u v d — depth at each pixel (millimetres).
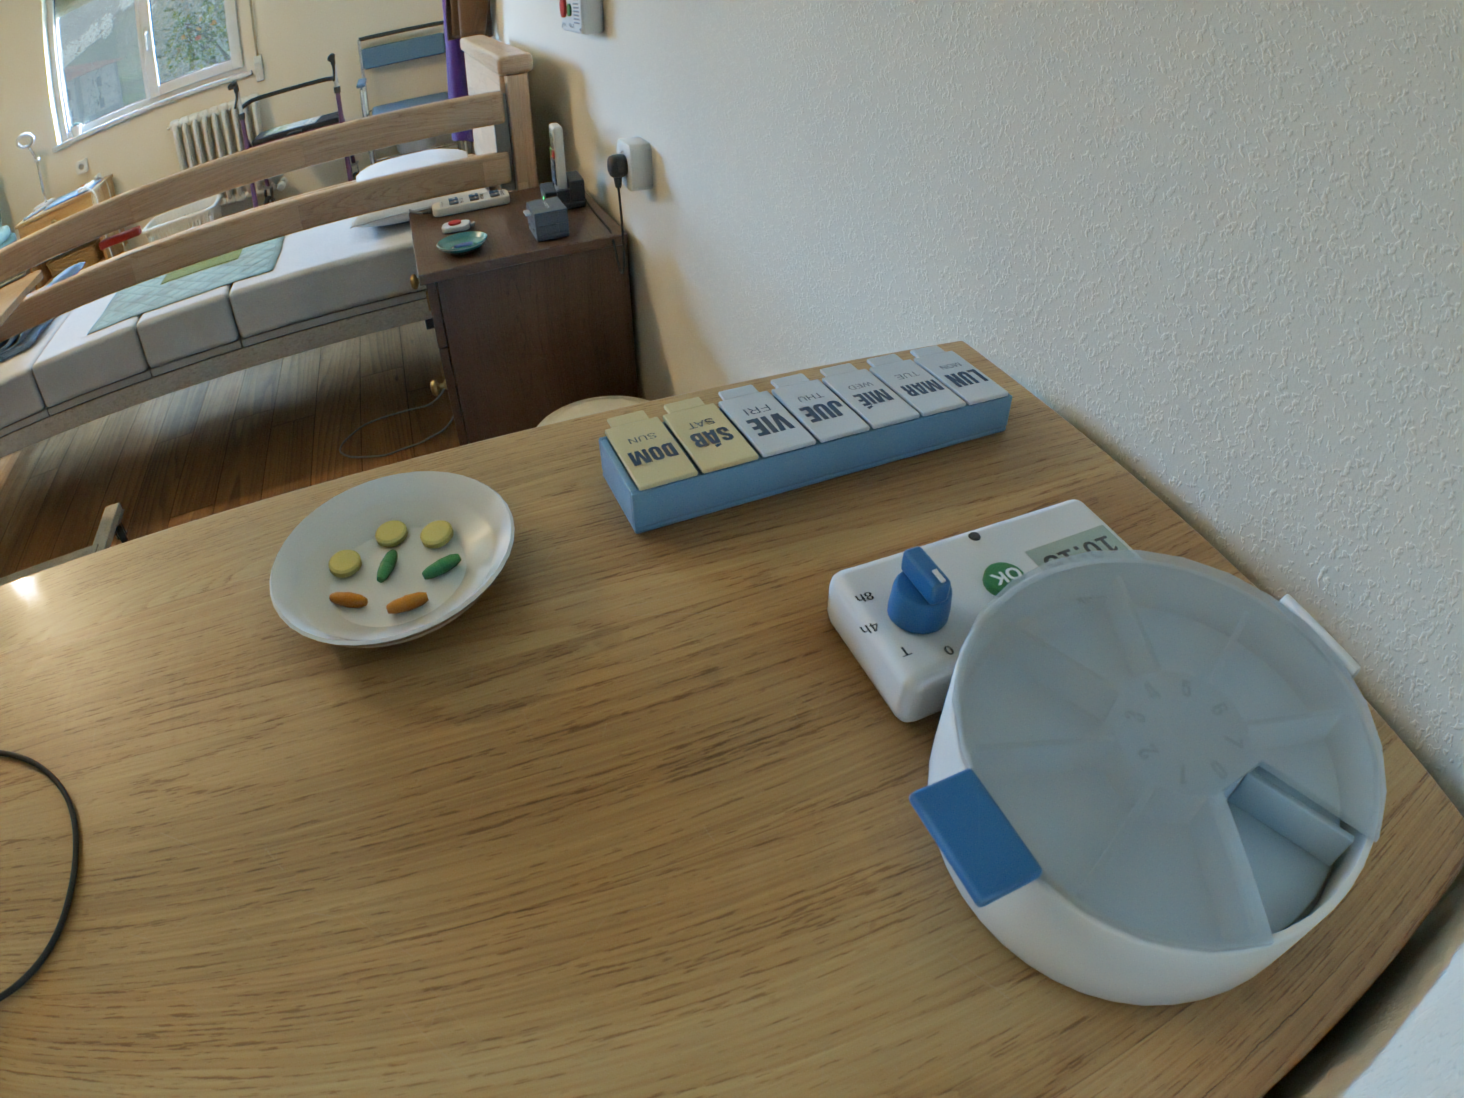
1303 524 374
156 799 290
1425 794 270
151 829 278
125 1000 216
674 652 362
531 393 1621
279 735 322
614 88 1370
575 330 1574
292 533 394
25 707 321
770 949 256
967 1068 218
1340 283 309
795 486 450
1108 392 503
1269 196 333
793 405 463
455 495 428
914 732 326
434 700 341
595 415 515
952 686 281
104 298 1877
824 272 839
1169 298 428
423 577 394
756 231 971
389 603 371
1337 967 219
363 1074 213
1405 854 249
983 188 560
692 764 317
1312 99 282
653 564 407
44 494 1977
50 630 366
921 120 600
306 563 392
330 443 2093
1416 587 304
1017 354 585
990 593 344
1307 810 230
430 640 368
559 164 1564
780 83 798
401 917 262
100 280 1509
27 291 1239
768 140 867
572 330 1572
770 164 881
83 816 277
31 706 322
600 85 1453
